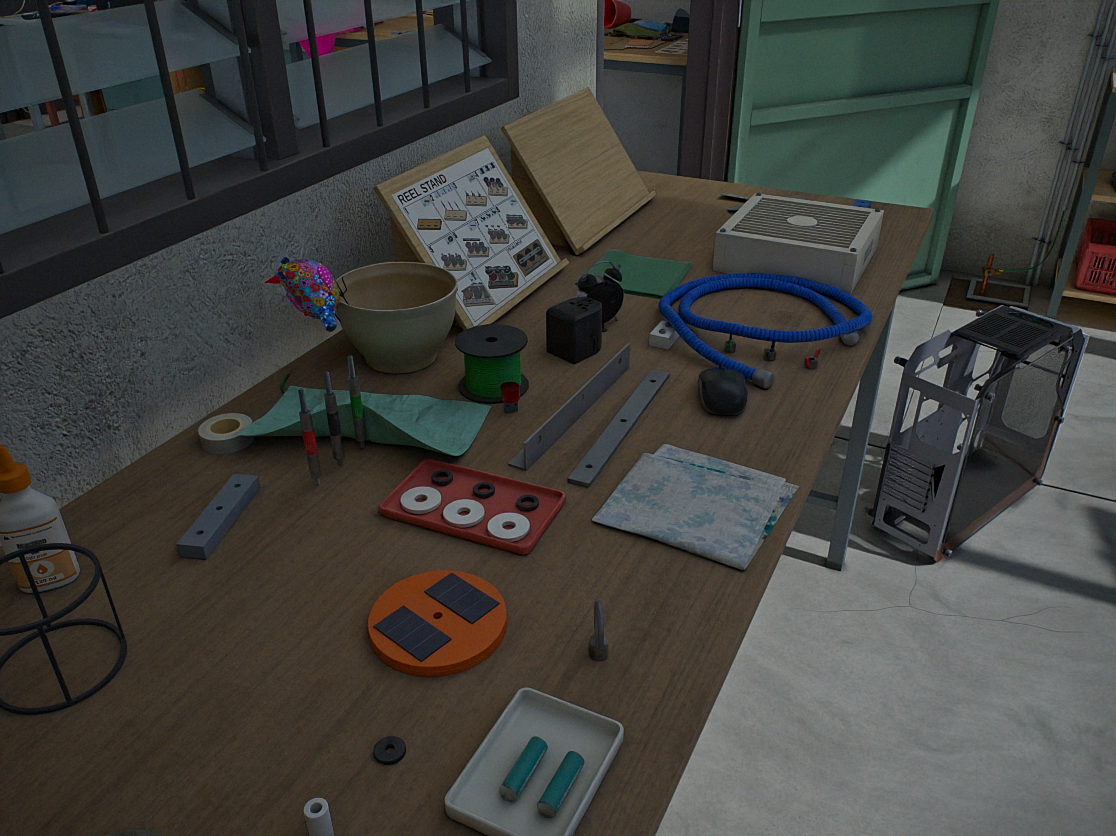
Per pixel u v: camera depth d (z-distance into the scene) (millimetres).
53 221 1015
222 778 680
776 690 1846
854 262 1387
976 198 3512
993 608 2039
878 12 2919
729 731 1761
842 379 1184
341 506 964
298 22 1223
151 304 1052
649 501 958
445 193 1341
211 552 900
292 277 1097
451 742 705
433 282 1259
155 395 1087
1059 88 3225
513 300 1361
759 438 1067
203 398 1157
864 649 1939
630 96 3937
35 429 955
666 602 835
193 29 1104
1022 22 3183
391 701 740
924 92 3097
